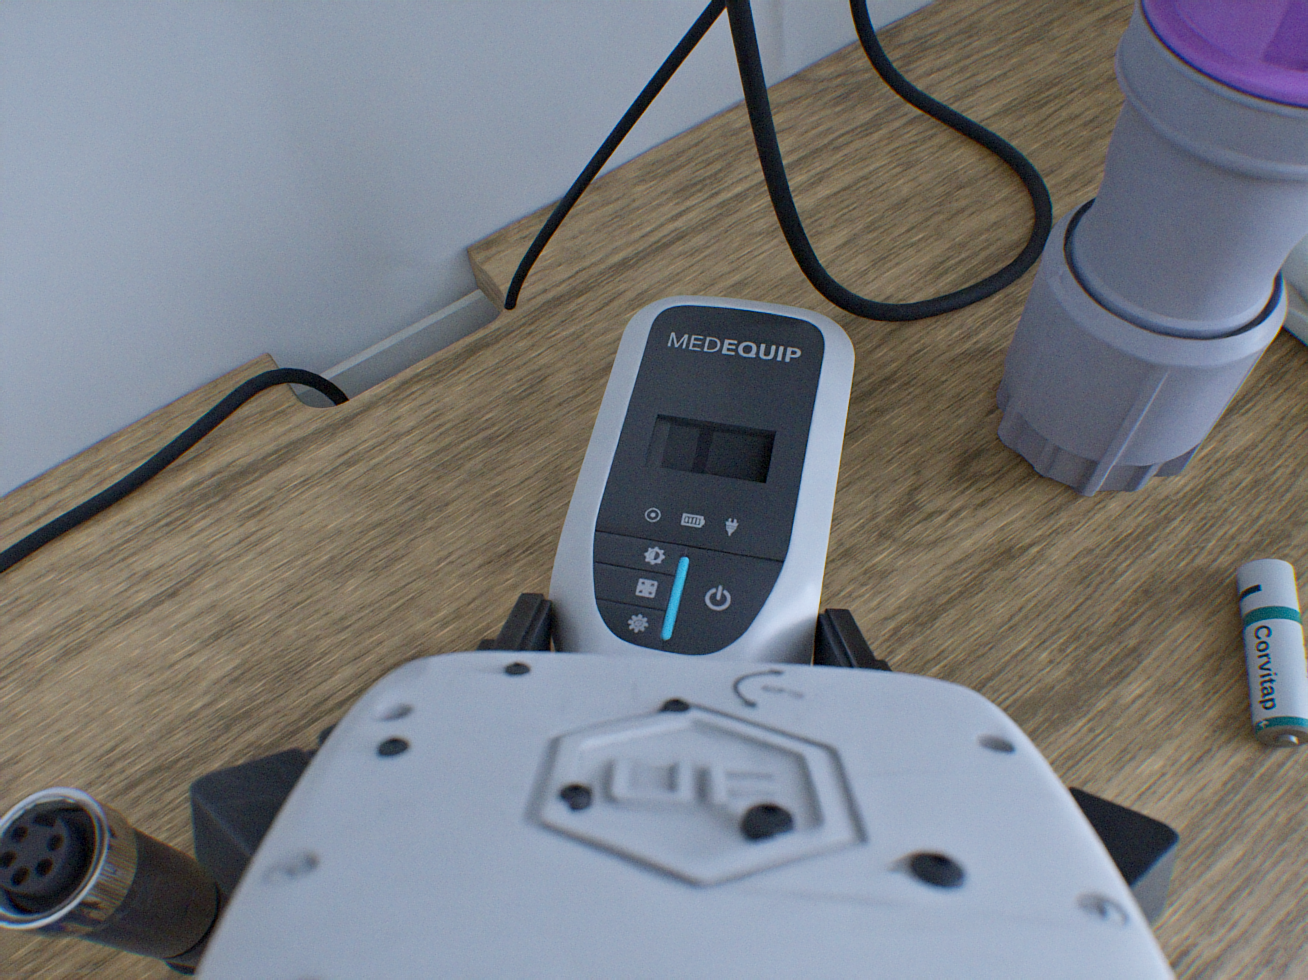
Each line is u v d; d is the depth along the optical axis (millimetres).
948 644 262
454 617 275
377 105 299
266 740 258
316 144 296
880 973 82
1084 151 366
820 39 400
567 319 334
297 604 280
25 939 233
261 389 316
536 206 367
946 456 295
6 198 249
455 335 375
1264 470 286
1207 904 223
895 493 289
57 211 260
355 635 273
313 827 103
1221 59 170
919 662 260
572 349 327
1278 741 235
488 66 314
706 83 378
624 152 376
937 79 393
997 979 83
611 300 338
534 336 331
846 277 338
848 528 283
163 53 250
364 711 130
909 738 127
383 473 303
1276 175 177
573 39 327
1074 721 249
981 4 421
